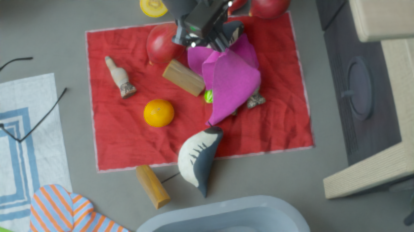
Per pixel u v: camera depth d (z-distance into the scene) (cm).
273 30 107.0
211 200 99.5
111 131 102.2
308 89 104.3
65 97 103.8
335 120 103.0
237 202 87.5
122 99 103.6
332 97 104.0
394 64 64.0
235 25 102.9
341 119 97.2
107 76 104.6
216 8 77.2
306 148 101.6
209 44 92.5
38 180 99.9
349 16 87.2
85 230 97.1
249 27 107.1
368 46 81.0
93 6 108.1
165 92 104.0
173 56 100.5
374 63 79.6
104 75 104.7
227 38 93.1
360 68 83.7
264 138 102.0
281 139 102.0
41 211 97.3
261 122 102.7
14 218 98.3
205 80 98.3
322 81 104.7
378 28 31.2
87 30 106.9
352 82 88.0
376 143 82.3
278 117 103.0
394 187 79.5
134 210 99.0
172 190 99.9
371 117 83.3
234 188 100.0
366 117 83.6
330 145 101.8
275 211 88.0
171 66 98.5
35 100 103.5
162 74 104.8
